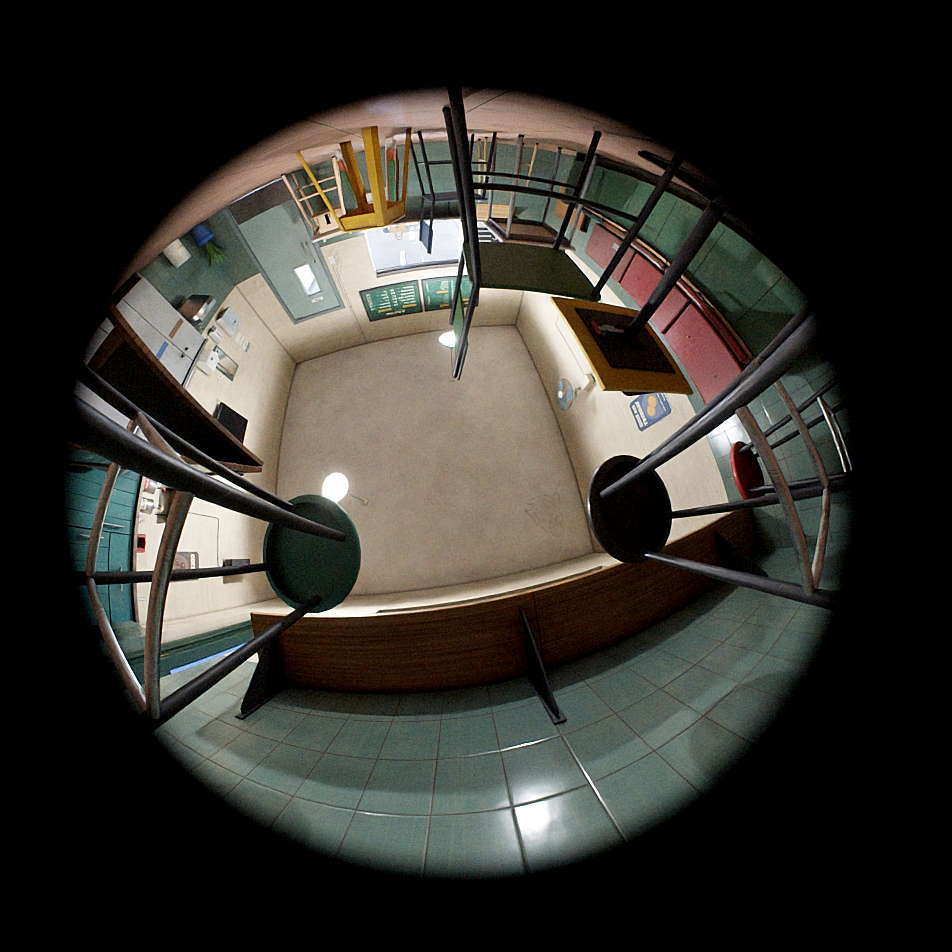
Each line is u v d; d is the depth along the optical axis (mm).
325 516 533
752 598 419
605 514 537
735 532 736
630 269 1117
